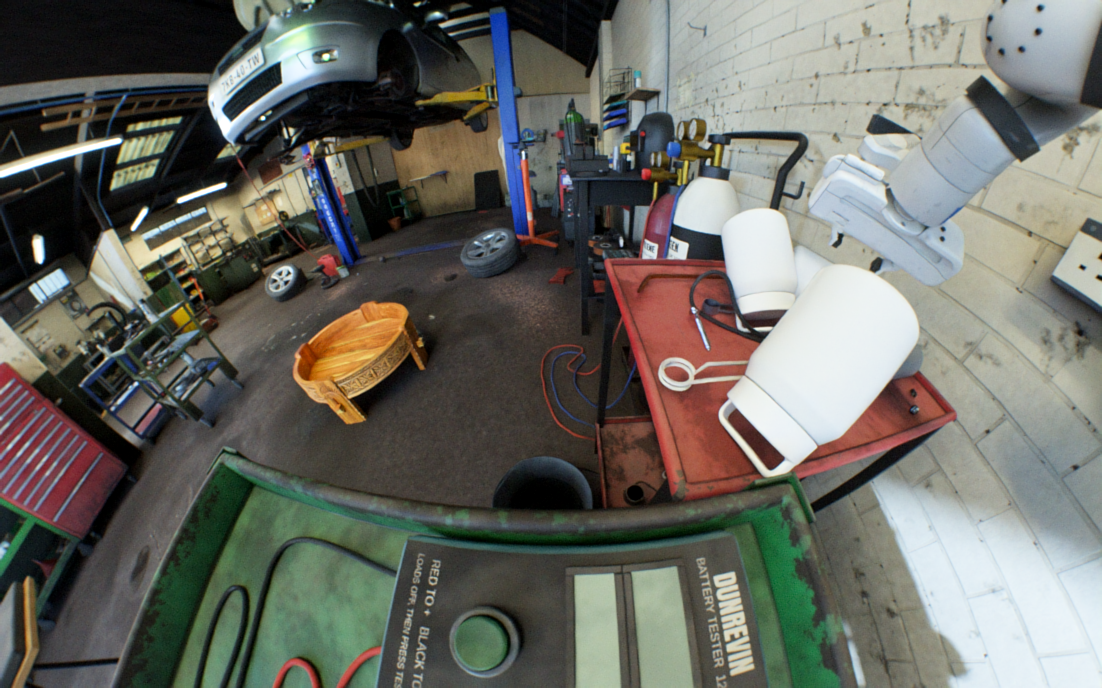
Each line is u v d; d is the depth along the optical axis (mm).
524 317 1804
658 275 433
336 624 87
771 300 271
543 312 1839
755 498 109
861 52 171
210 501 102
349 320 1473
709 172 520
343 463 980
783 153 505
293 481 121
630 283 443
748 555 117
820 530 439
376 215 4566
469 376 1391
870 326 108
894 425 180
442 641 73
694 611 79
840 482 412
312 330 1956
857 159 141
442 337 1687
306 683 55
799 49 298
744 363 234
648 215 830
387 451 1041
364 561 116
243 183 4164
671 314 364
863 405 117
